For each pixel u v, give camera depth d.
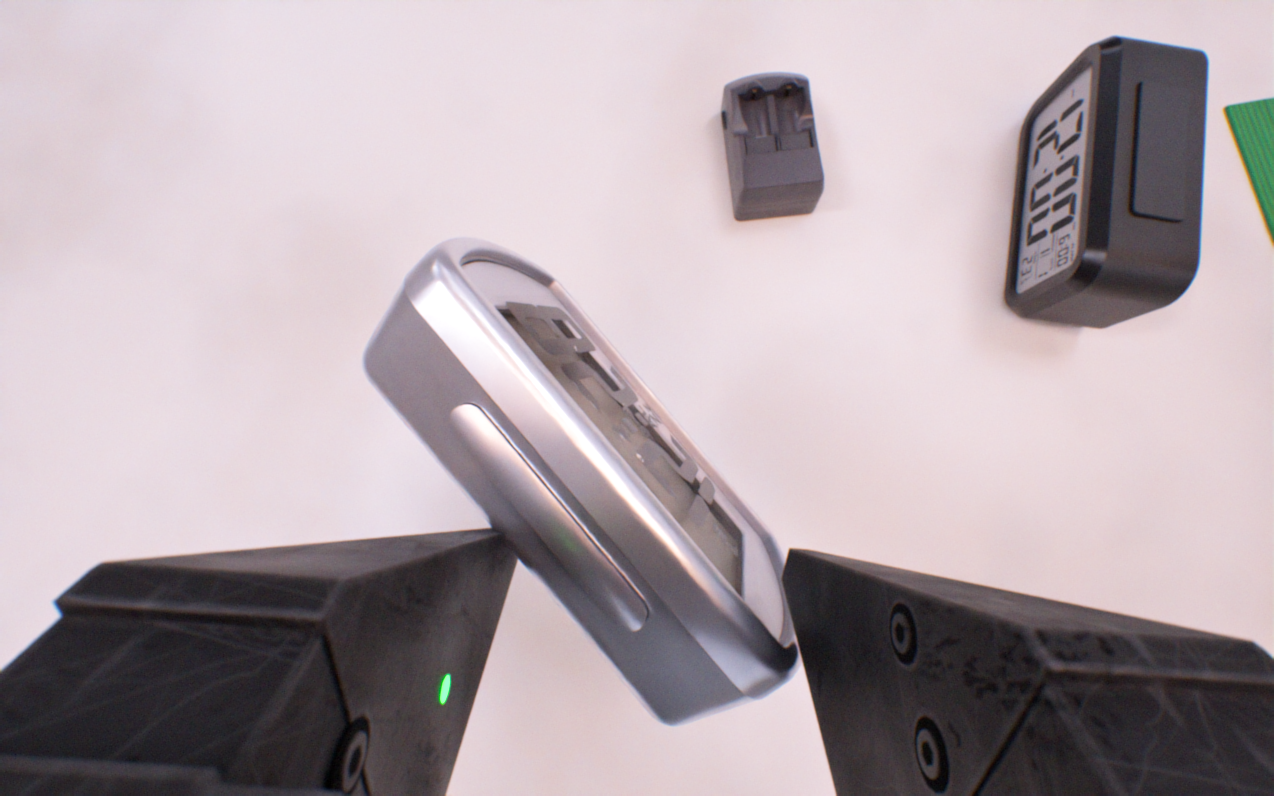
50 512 0.343
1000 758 0.062
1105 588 0.306
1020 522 0.313
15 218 0.378
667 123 0.365
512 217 0.360
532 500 0.124
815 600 0.124
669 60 0.372
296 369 0.350
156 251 0.369
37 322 0.364
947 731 0.072
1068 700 0.055
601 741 0.306
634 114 0.367
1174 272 0.259
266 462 0.341
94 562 0.337
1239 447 0.314
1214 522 0.308
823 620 0.118
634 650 0.129
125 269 0.368
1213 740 0.052
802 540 0.318
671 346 0.340
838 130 0.358
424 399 0.130
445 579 0.090
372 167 0.371
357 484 0.336
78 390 0.355
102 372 0.356
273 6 0.395
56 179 0.381
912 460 0.322
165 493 0.341
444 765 0.098
